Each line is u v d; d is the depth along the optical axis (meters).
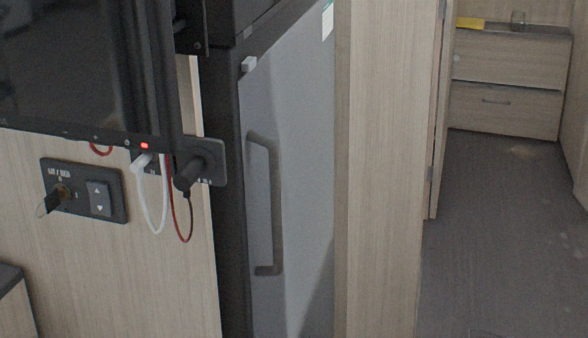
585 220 2.298
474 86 2.934
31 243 0.731
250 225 0.683
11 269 0.733
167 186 0.580
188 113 0.577
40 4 0.457
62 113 0.492
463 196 2.472
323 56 1.007
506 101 2.912
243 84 0.621
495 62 2.880
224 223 0.662
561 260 2.075
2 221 0.734
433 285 1.964
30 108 0.502
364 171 1.277
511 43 2.821
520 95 2.878
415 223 1.432
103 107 0.474
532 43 2.789
